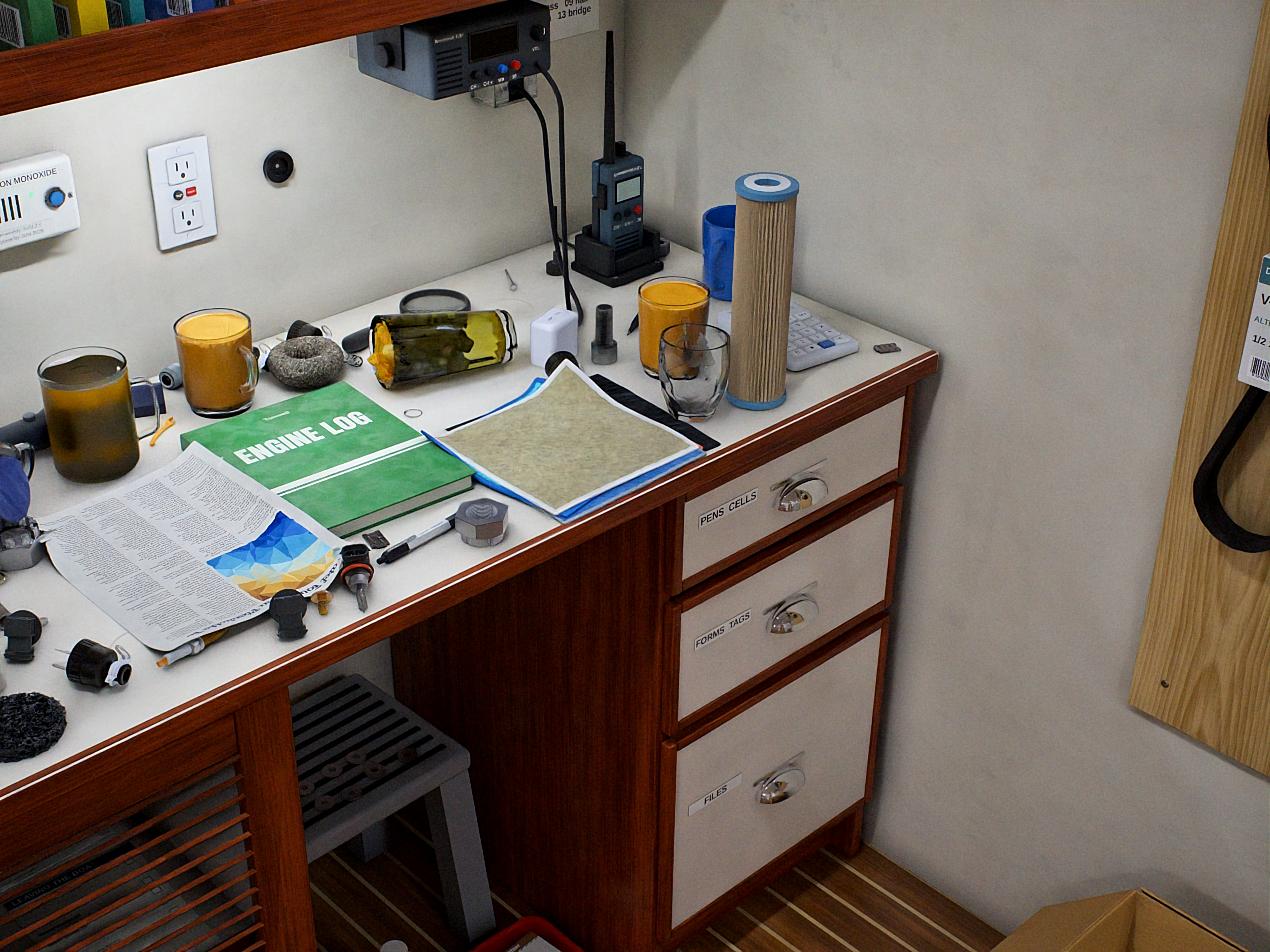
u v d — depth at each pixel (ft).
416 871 7.793
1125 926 6.354
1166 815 6.613
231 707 4.767
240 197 6.318
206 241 6.289
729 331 6.681
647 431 5.956
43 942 4.708
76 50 4.842
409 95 6.674
